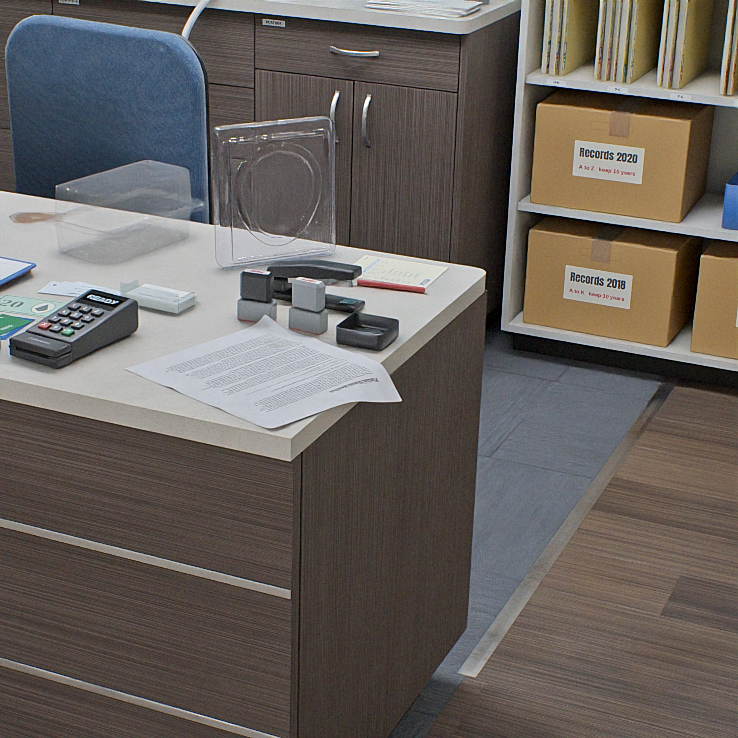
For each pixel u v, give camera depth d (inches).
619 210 154.82
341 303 90.96
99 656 84.66
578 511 132.66
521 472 139.49
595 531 129.68
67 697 86.62
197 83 108.48
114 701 85.32
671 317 156.91
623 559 125.48
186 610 81.19
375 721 93.35
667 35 147.98
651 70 157.24
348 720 88.98
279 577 78.10
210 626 80.90
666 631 115.65
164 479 78.92
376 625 90.53
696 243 161.62
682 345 158.32
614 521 131.40
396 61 148.43
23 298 91.41
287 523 76.82
